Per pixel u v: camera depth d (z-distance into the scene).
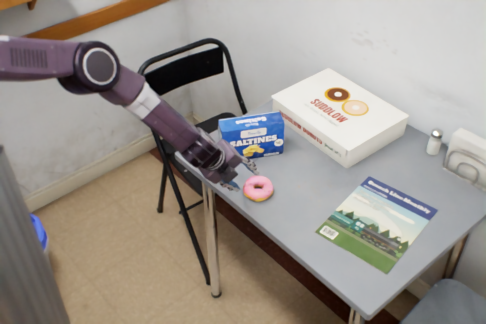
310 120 1.760
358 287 1.407
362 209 1.588
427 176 1.686
